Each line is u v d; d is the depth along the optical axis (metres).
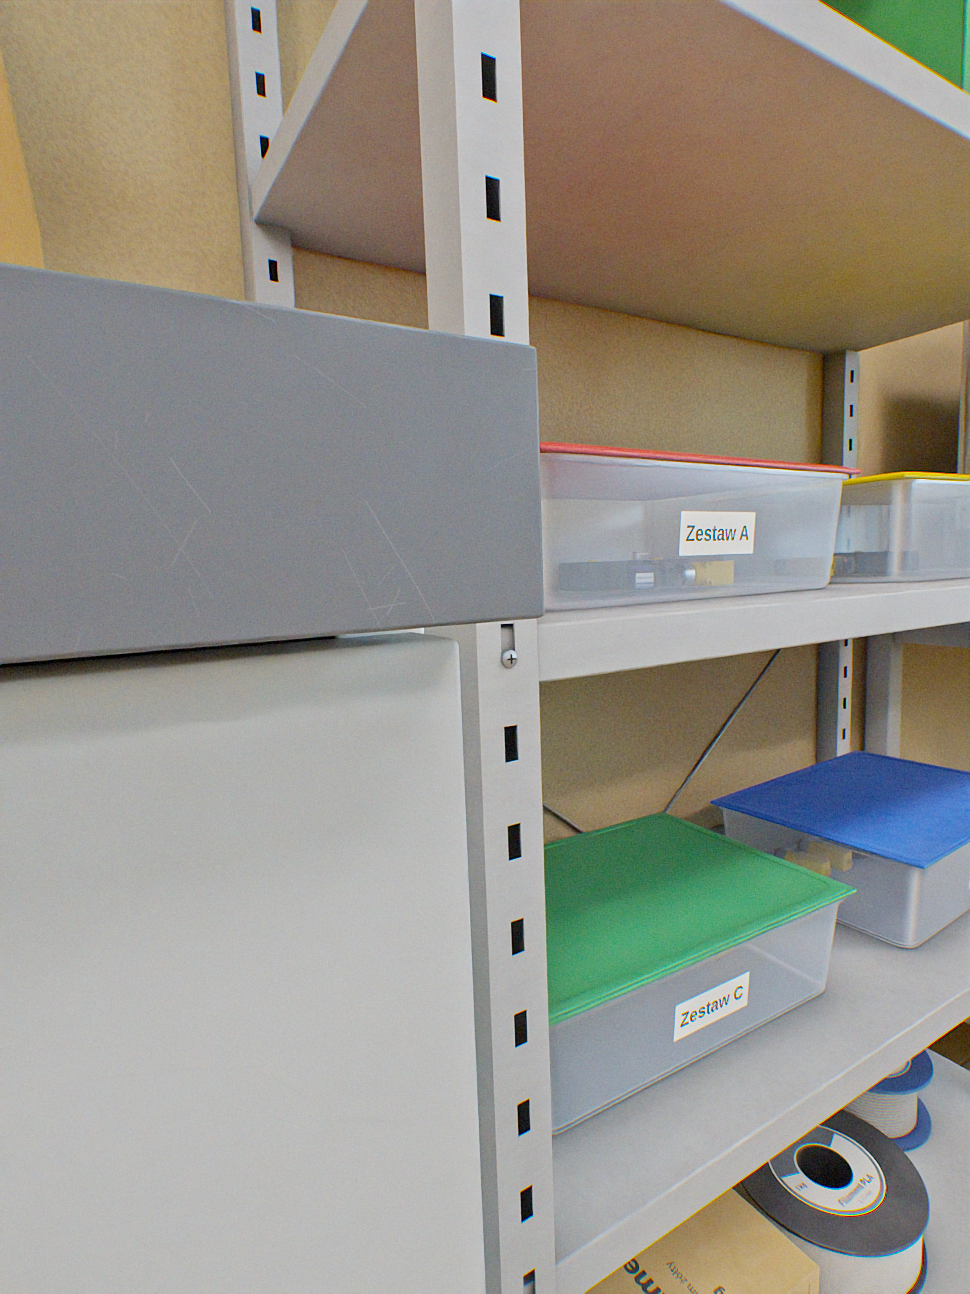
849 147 0.519
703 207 0.601
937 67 0.610
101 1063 0.093
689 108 0.468
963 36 0.591
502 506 0.095
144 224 0.589
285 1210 0.108
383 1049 0.114
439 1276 0.124
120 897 0.092
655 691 0.941
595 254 0.685
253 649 0.109
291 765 0.103
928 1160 0.861
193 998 0.098
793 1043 0.559
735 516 0.506
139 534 0.072
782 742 1.092
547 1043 0.368
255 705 0.099
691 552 0.486
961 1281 0.718
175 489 0.074
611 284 0.760
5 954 0.086
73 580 0.069
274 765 0.101
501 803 0.341
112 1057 0.093
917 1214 0.720
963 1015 0.620
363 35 0.394
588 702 0.882
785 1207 0.733
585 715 0.881
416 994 0.117
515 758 0.369
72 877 0.089
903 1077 0.889
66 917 0.089
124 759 0.091
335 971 0.109
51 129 0.551
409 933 0.115
